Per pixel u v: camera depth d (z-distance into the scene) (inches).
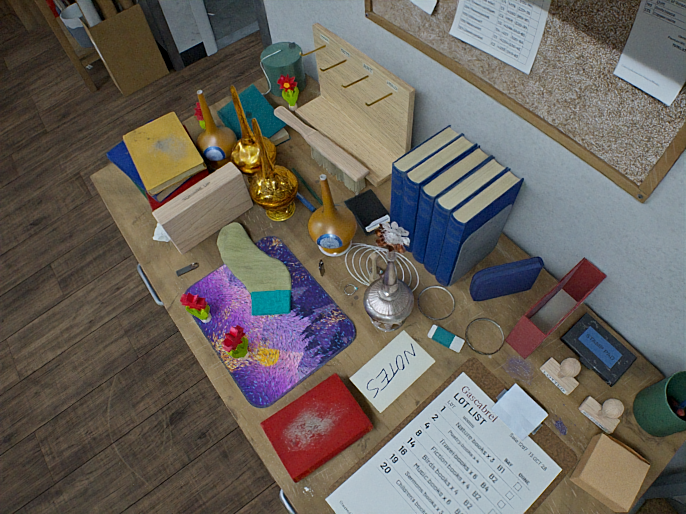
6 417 62.21
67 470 57.90
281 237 35.44
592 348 28.33
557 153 26.67
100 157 89.34
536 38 22.69
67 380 64.87
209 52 103.75
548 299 29.71
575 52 21.32
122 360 66.08
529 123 27.16
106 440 59.91
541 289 31.51
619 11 18.23
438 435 26.87
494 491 24.93
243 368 29.95
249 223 36.38
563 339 28.90
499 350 29.47
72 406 62.72
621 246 26.46
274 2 44.83
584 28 20.13
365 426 26.37
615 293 29.13
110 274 74.30
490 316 30.77
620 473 23.43
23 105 101.61
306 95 44.02
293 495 25.78
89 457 58.75
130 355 66.43
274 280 32.92
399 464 26.17
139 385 63.89
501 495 24.78
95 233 79.12
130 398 62.94
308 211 36.57
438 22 27.88
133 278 73.56
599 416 25.95
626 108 20.75
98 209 82.03
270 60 41.21
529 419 26.42
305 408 27.17
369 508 25.01
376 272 33.23
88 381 64.62
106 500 55.67
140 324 69.06
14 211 83.68
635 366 28.04
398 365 29.48
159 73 100.49
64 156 90.55
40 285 74.17
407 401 28.23
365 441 27.14
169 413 61.51
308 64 46.99
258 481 56.17
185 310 32.71
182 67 102.20
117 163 37.02
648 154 21.14
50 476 57.52
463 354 29.53
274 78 42.20
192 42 99.77
